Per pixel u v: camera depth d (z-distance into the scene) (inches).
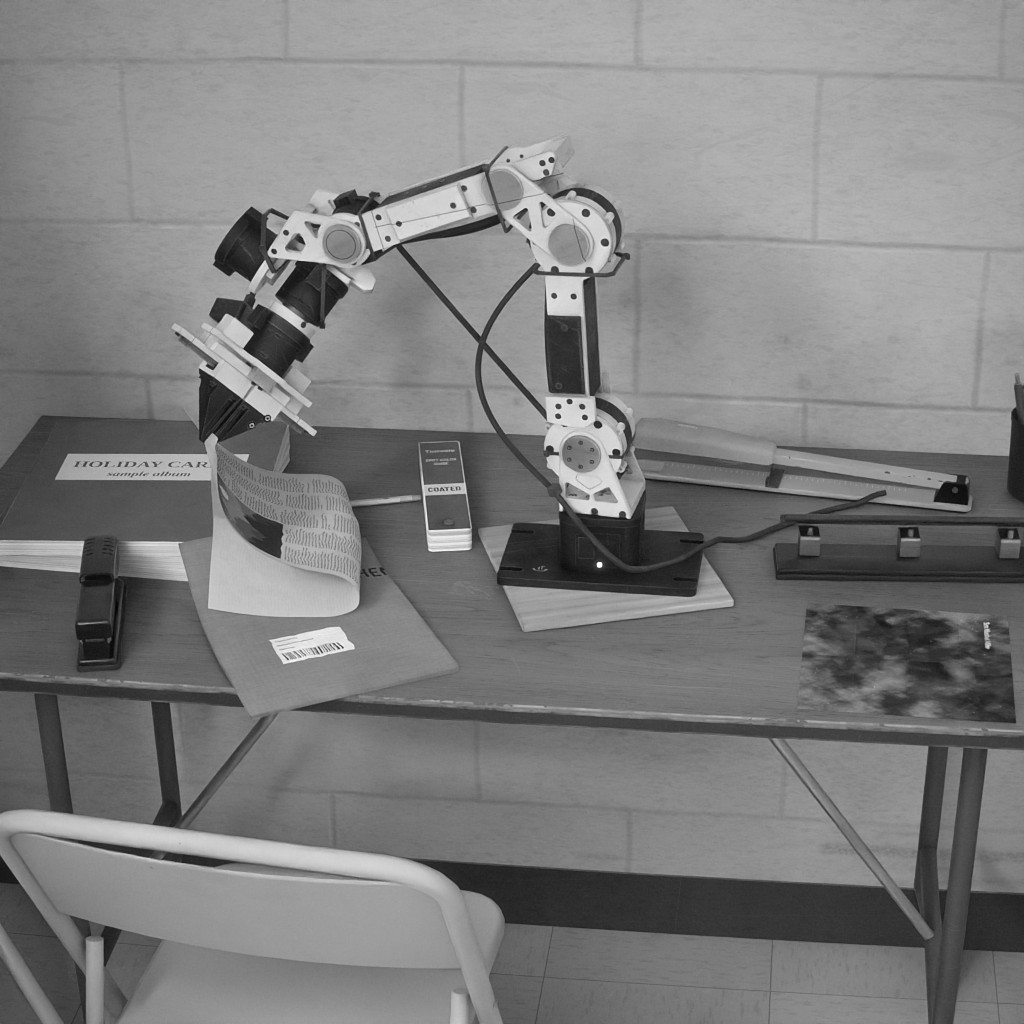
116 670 83.42
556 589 88.23
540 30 93.98
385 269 100.16
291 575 88.27
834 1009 109.69
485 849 114.78
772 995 110.83
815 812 111.08
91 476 94.37
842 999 110.40
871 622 86.08
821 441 101.40
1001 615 86.43
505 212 82.60
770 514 94.84
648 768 111.09
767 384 100.42
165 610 87.68
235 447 96.88
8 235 101.71
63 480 94.05
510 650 84.55
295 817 115.40
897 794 109.96
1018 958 113.02
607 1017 109.50
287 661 83.63
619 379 101.25
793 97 93.94
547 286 83.85
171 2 95.41
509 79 95.20
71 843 72.73
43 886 77.48
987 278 96.63
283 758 113.70
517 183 81.79
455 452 98.58
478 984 76.80
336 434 102.90
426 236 87.17
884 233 96.29
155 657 84.30
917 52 92.28
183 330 85.06
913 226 95.96
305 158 98.11
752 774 110.47
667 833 112.83
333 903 72.20
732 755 110.09
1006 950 113.53
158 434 98.26
